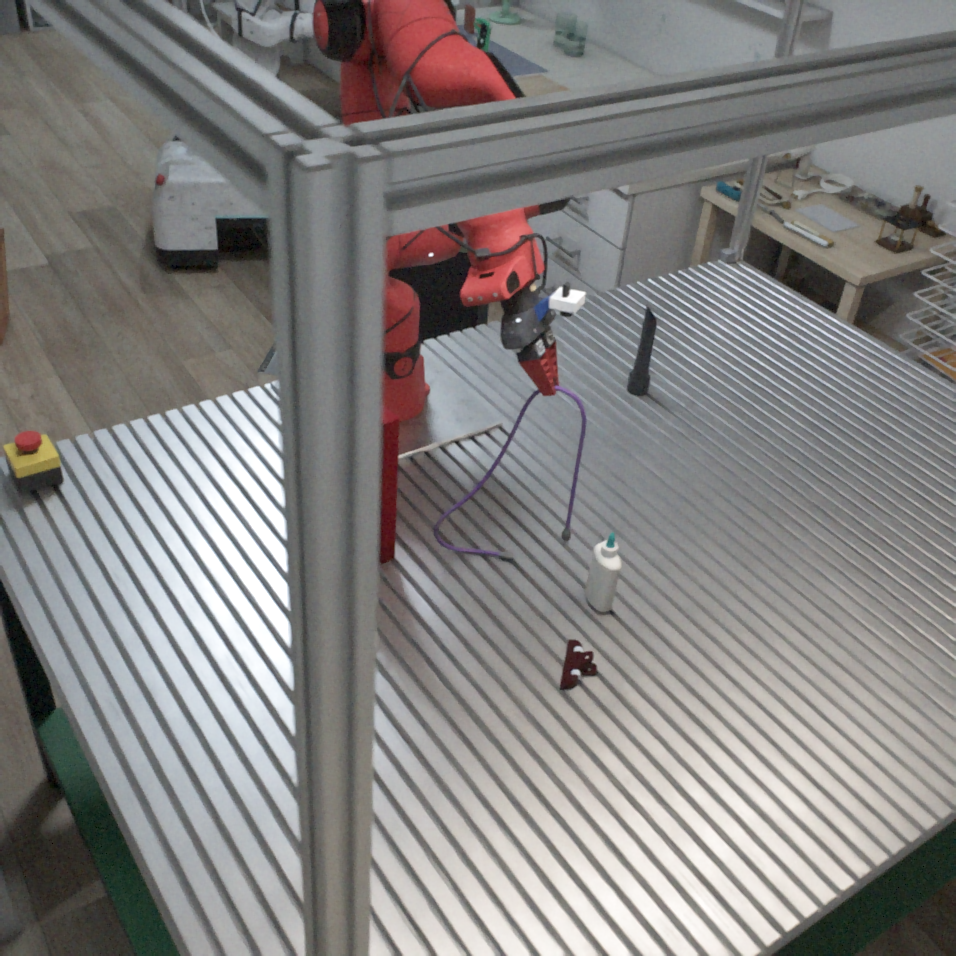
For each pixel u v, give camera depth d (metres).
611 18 3.856
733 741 1.446
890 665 1.585
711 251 3.306
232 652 1.515
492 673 1.516
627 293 2.430
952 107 0.518
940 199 2.960
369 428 0.413
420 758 1.398
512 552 1.710
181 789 1.319
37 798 2.205
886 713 1.507
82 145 4.839
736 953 1.216
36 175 4.553
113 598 1.562
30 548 1.630
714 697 1.505
